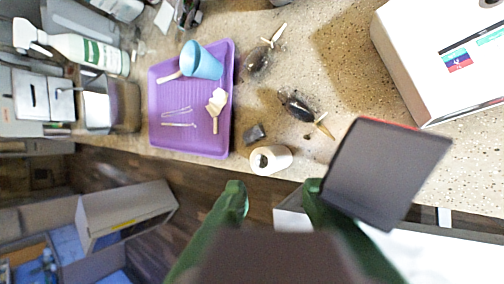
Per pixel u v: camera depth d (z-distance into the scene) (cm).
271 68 30.0
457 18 14.1
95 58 54.5
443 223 70.8
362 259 6.8
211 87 38.6
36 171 559.8
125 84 55.2
